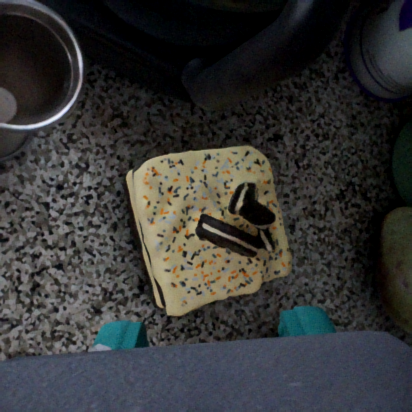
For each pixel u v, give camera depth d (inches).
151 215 12.13
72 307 13.10
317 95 15.52
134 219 13.20
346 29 15.86
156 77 12.51
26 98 10.62
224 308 14.45
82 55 8.45
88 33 11.67
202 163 12.51
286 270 13.24
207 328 14.28
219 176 12.65
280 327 5.95
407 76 14.89
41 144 12.91
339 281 15.68
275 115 15.05
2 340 12.55
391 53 14.69
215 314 14.36
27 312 12.75
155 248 12.19
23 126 8.14
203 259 12.57
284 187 15.11
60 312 13.01
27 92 10.51
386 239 15.24
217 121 14.46
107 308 13.39
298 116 15.30
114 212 13.48
